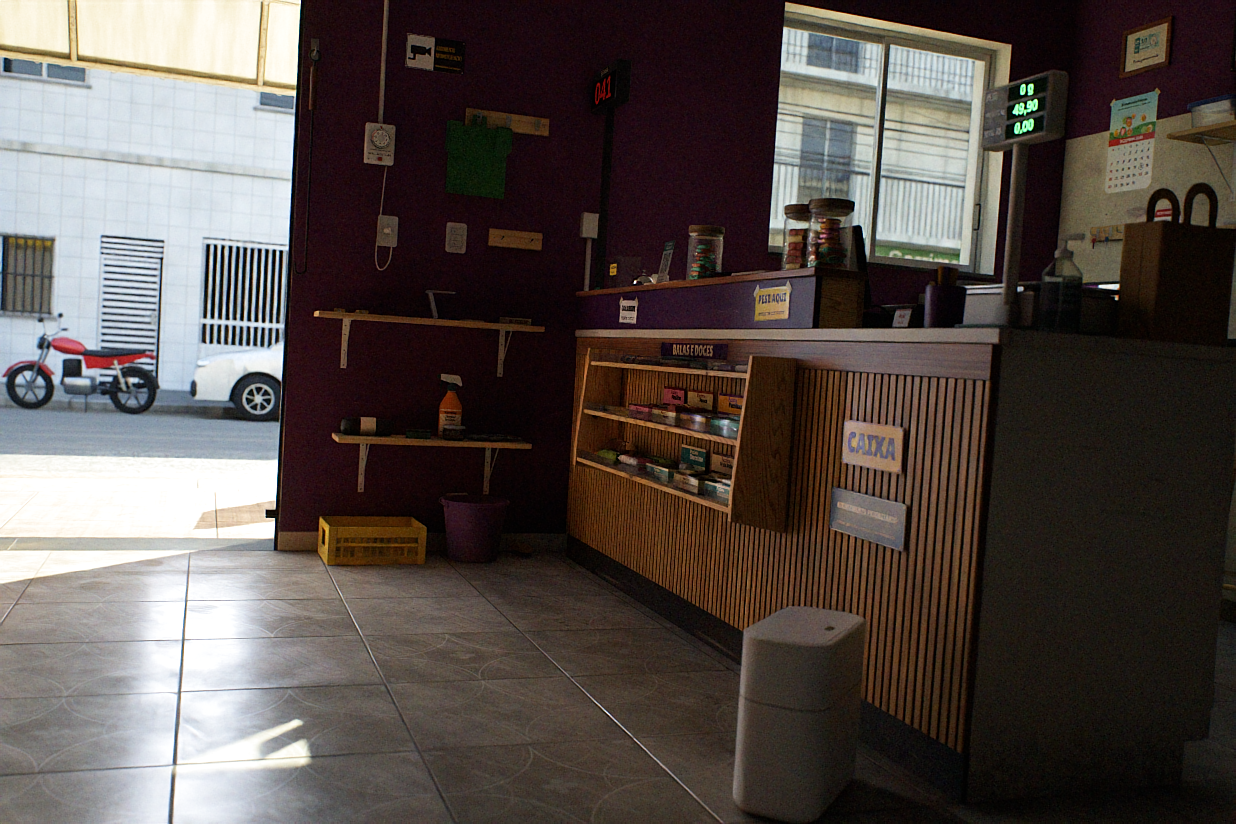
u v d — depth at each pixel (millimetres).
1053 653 2241
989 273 5405
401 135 4389
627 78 4342
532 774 2204
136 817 1899
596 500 4239
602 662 3041
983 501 2162
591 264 4688
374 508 4448
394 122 4376
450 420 4419
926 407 2333
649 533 3729
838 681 2083
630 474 3505
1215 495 2360
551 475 4689
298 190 4271
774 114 4929
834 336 2678
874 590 2490
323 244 4316
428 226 4448
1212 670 2393
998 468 2166
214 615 3280
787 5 4955
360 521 4394
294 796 2028
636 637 3338
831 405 2687
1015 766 2230
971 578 2174
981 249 5469
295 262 4285
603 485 4174
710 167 4842
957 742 2192
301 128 4260
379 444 4438
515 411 4618
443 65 4424
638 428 3864
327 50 4274
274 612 3362
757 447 2827
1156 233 2271
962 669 2195
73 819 1876
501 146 4470
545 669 2940
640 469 3482
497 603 3666
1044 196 5449
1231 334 4540
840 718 2118
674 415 3253
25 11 5581
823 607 2683
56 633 2986
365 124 4339
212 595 3526
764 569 2965
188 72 5967
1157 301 2261
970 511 2185
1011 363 2160
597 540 4211
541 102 4570
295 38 5981
